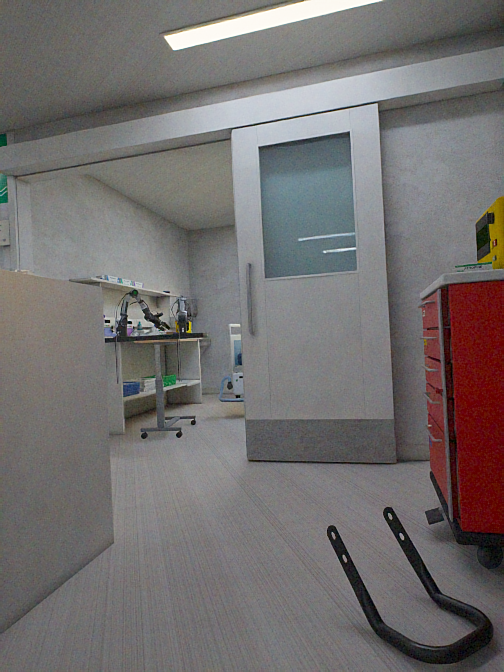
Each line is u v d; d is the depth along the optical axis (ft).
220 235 23.052
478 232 5.854
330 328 9.353
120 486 8.545
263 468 9.270
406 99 9.034
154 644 3.968
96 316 5.942
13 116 11.314
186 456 10.586
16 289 4.615
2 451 4.338
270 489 7.941
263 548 5.698
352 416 9.245
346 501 7.179
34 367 4.805
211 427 14.082
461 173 9.080
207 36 8.649
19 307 4.642
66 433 5.249
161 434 13.367
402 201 9.383
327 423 9.377
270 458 9.705
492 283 4.688
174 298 21.560
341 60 9.695
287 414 9.605
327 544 5.720
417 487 7.665
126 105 11.065
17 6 7.731
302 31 8.719
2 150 11.476
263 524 6.443
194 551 5.711
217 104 9.932
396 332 9.430
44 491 4.856
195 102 10.595
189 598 4.659
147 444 12.096
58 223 13.677
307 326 9.480
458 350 4.779
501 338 4.669
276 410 9.668
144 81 10.102
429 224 9.246
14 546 4.422
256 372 9.781
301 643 3.885
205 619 4.291
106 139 10.675
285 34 8.781
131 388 14.753
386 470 8.712
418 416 9.325
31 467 4.691
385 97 8.991
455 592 4.528
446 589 4.589
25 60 9.170
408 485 7.789
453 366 4.800
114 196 16.828
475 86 8.680
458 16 8.520
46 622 4.370
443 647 3.528
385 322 9.062
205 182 16.619
